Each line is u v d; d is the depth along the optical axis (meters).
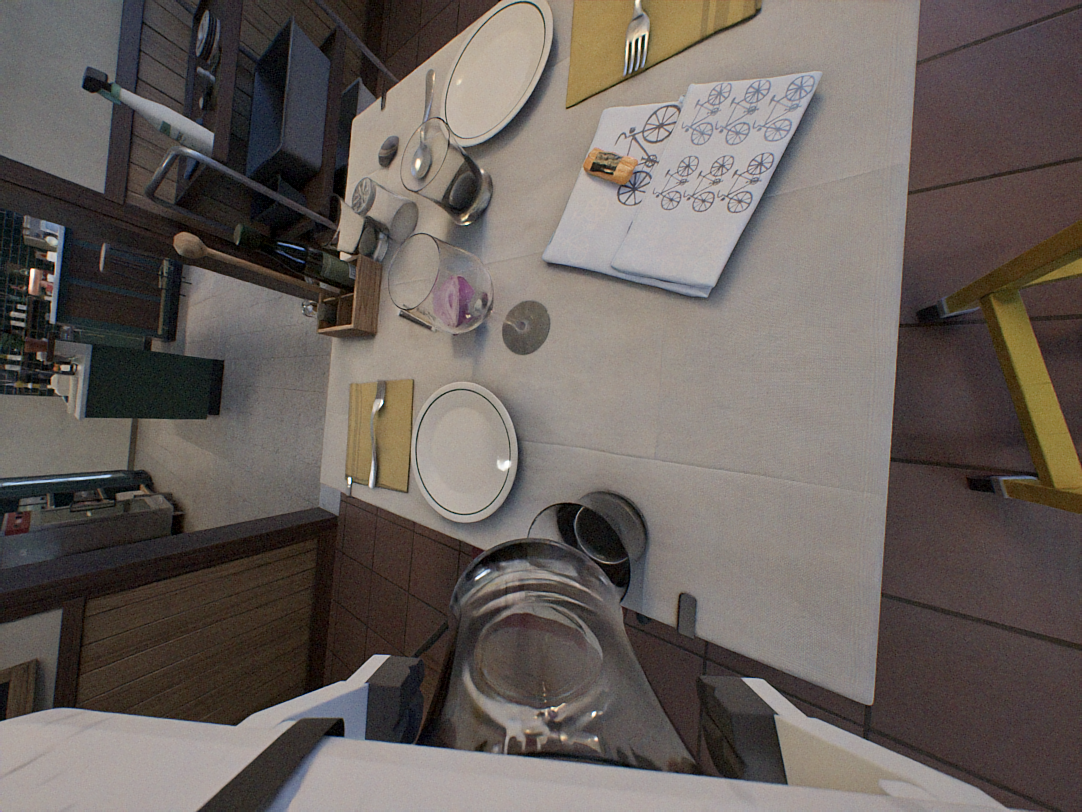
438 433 0.508
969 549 0.664
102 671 1.269
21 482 4.137
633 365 0.353
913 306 0.726
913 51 0.250
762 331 0.291
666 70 0.352
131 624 1.325
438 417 0.507
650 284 0.343
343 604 1.925
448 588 1.462
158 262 4.557
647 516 0.336
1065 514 0.605
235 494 3.027
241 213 1.536
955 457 0.680
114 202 1.213
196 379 3.260
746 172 0.291
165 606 1.405
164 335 4.653
